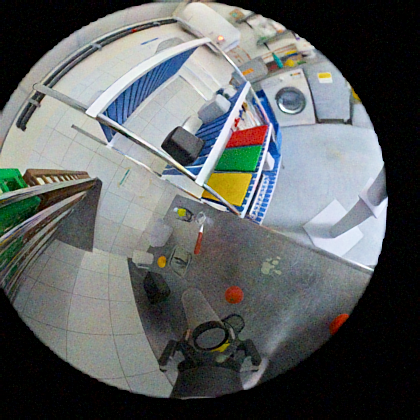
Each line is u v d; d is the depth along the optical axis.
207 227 0.529
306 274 0.156
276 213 0.959
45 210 0.131
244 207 0.639
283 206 0.921
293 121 0.946
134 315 0.361
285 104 0.951
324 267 0.123
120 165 0.680
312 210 0.655
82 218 0.566
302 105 0.631
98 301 0.326
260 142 0.690
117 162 0.665
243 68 0.680
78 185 0.318
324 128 0.593
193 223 0.617
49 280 0.219
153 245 0.680
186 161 0.503
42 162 0.370
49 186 0.139
